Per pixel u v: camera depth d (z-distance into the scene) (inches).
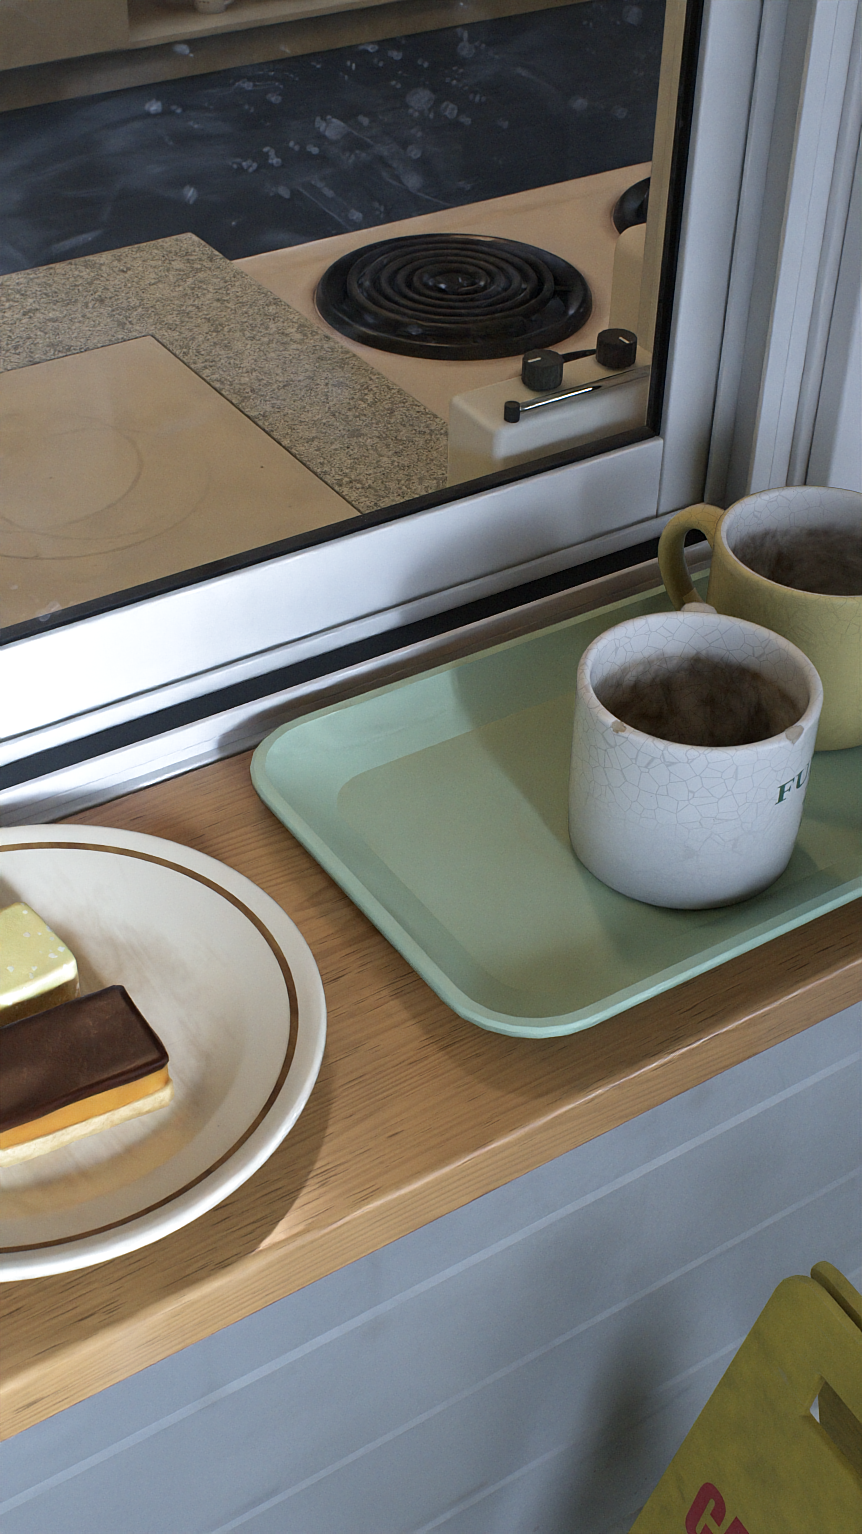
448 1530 53.54
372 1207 25.11
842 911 29.66
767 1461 45.32
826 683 31.51
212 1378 42.70
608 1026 27.65
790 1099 50.91
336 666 34.04
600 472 36.31
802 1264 57.12
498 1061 27.07
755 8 32.27
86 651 31.79
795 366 35.55
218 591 32.67
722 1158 50.56
